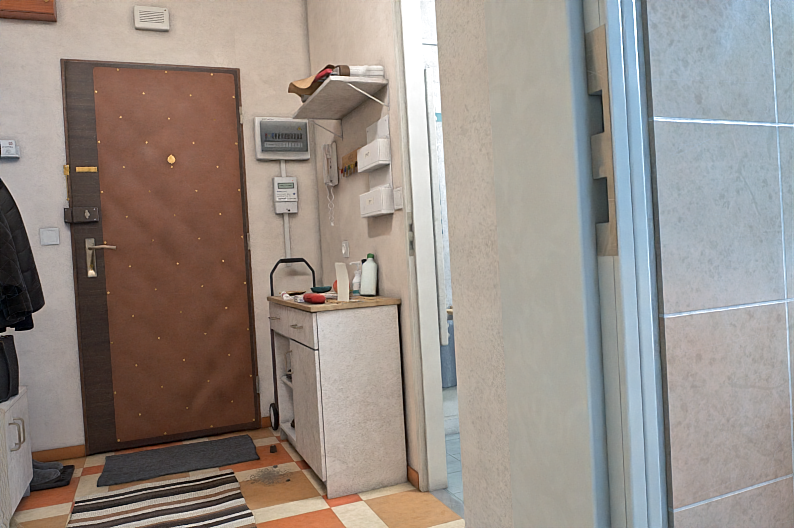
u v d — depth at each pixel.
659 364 0.473
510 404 0.565
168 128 3.209
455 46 0.654
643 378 0.452
